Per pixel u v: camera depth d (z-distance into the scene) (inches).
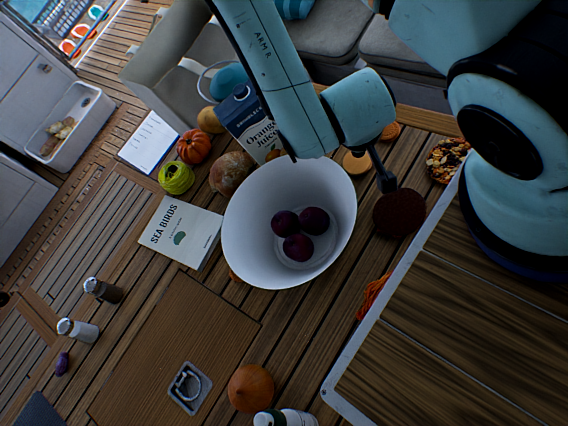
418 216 30.30
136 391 34.14
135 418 33.17
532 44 10.86
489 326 17.61
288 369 29.97
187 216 39.01
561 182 12.10
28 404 37.91
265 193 34.09
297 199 34.26
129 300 38.40
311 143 22.81
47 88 105.26
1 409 55.35
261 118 32.47
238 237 32.82
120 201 62.98
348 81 22.79
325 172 32.00
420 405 17.42
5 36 95.78
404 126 34.46
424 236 20.35
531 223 14.42
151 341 35.58
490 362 17.07
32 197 97.07
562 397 15.70
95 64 118.12
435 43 12.70
